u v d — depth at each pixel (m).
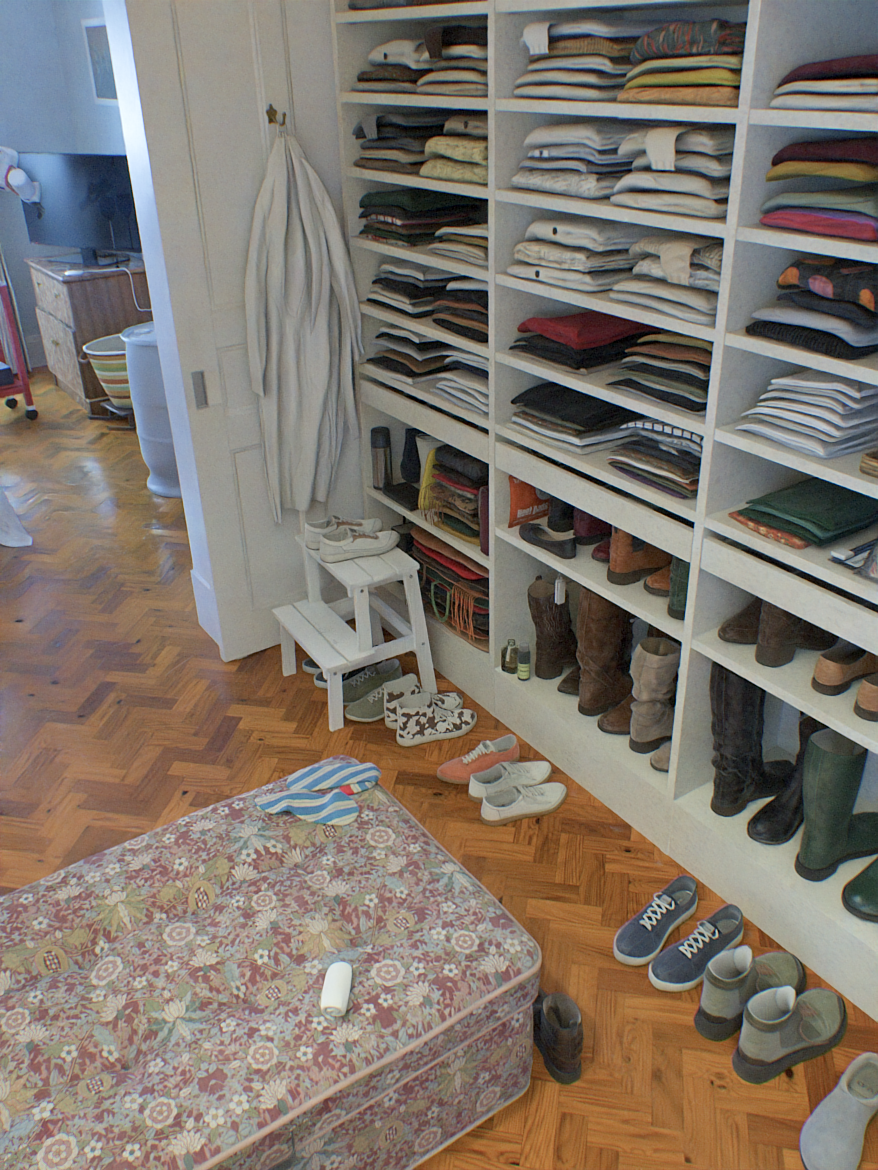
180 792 2.903
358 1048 1.651
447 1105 1.833
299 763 3.007
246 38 2.755
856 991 2.197
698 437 2.182
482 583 3.098
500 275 2.520
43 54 6.241
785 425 1.957
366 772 2.263
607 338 2.451
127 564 4.205
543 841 2.688
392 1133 1.772
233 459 3.218
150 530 4.498
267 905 1.918
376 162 2.865
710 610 2.314
